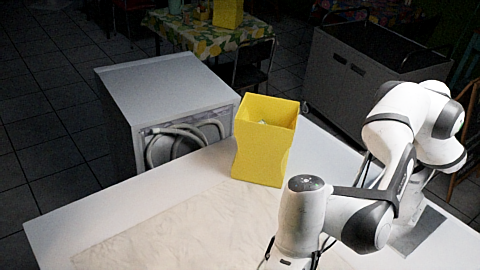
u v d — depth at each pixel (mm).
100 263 1154
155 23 3199
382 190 694
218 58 4294
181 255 1198
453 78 3677
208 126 1967
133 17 5120
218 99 1934
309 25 5387
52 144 2868
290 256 681
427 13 4034
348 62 2796
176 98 1911
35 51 4089
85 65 3920
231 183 1479
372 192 699
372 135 792
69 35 4491
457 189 2801
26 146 2827
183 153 1979
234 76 2828
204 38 2866
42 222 1262
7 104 3247
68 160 2738
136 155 1809
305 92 3352
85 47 4262
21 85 3511
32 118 3113
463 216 2582
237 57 2714
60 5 5241
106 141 2946
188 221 1311
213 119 1940
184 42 2892
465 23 3764
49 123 3076
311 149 1695
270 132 1319
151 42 4508
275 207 1394
